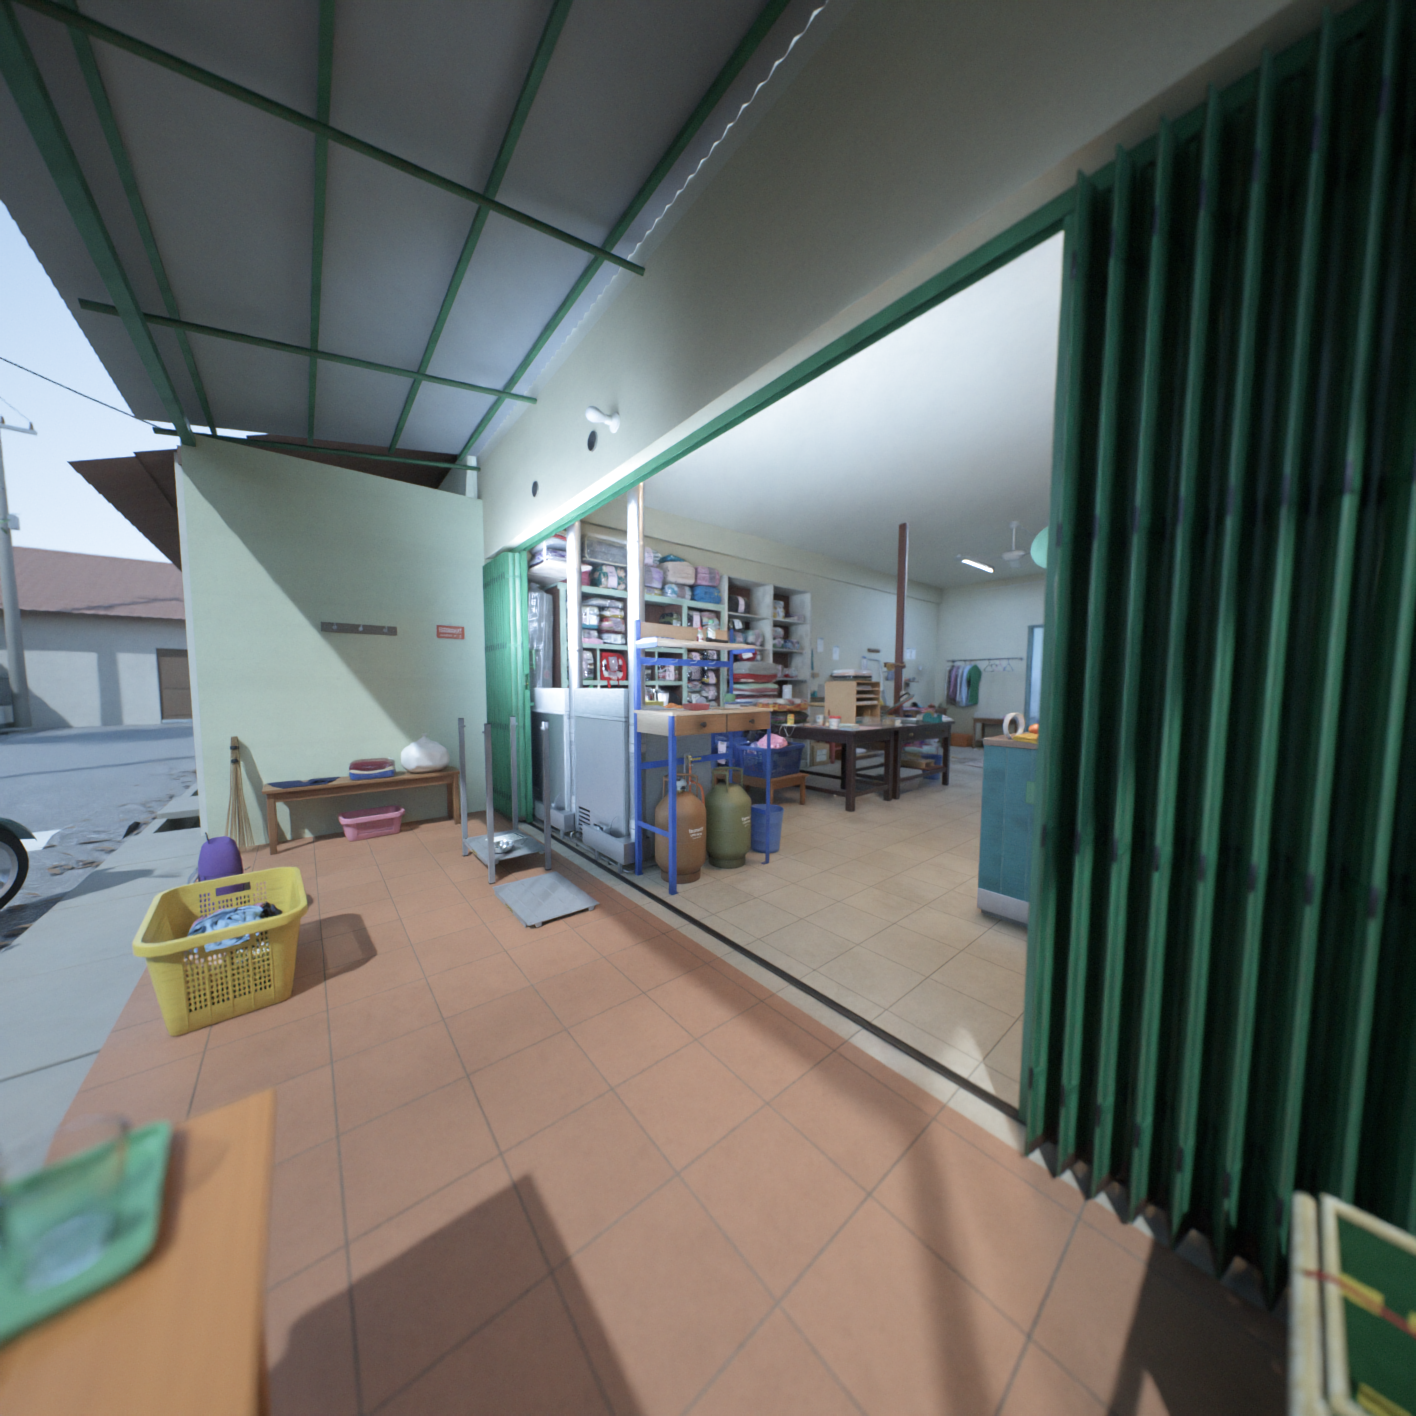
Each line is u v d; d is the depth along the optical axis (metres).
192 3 1.253
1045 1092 1.140
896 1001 1.717
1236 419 0.822
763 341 1.672
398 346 2.691
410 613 3.909
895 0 1.273
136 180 1.652
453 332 2.646
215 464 3.171
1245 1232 0.942
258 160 1.654
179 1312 0.379
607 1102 1.300
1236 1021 0.873
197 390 2.746
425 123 1.607
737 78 1.600
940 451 3.952
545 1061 1.442
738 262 1.746
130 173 1.583
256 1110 0.559
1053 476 1.123
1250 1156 0.925
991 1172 1.113
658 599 4.939
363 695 3.743
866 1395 0.763
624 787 2.949
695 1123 1.238
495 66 1.481
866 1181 1.093
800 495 4.866
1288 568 0.816
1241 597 0.886
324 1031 1.566
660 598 4.954
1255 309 0.831
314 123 1.465
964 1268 0.930
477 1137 1.199
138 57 1.344
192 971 1.533
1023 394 3.180
